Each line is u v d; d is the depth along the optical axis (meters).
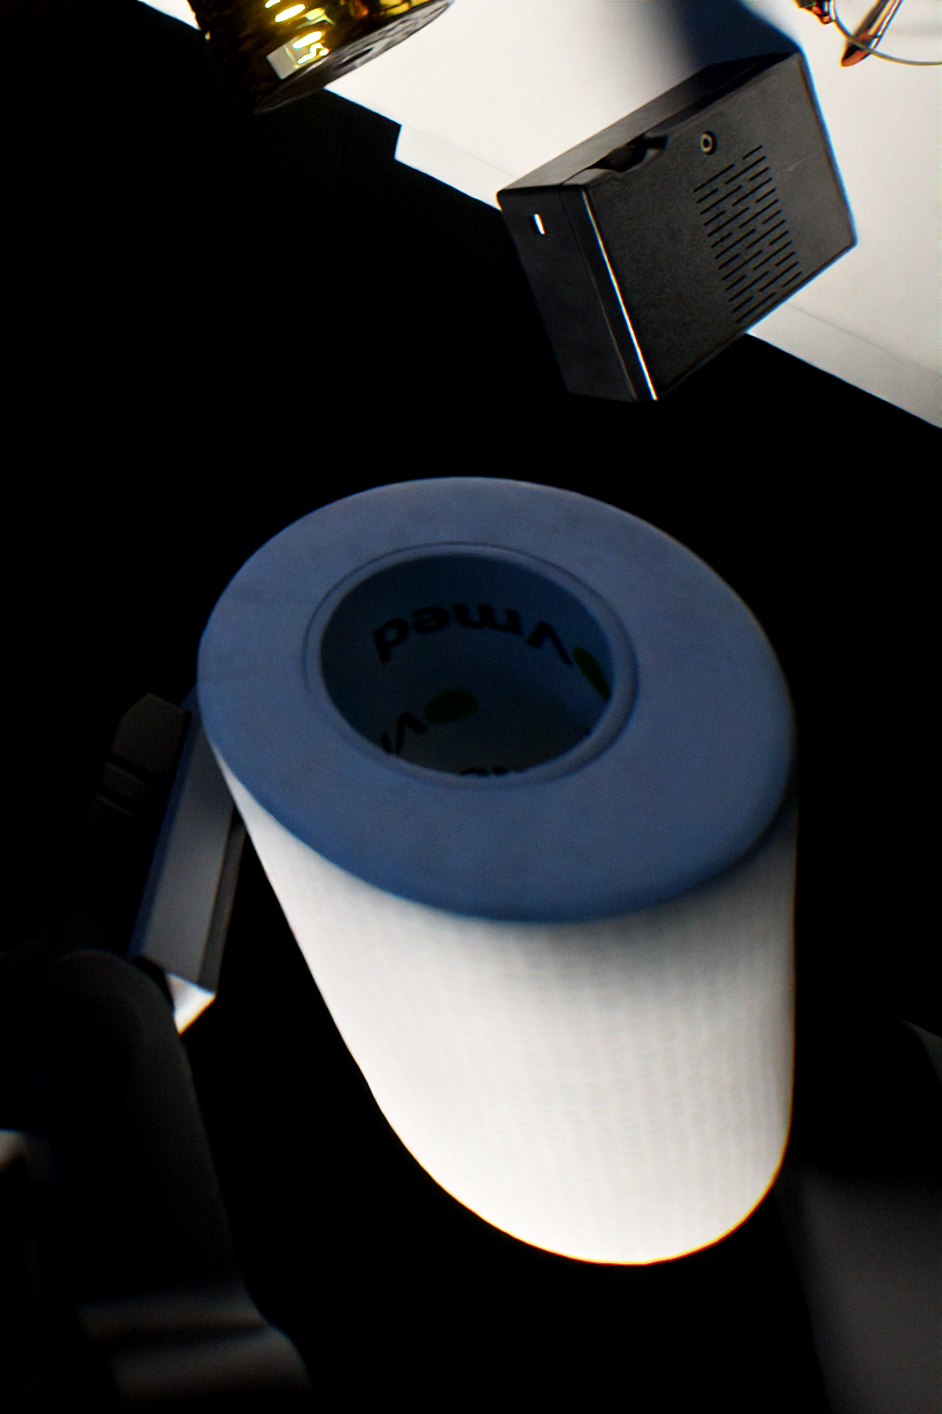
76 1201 0.073
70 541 2.824
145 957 0.090
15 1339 0.081
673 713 0.081
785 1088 0.101
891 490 1.308
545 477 1.760
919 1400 0.090
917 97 0.341
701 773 0.077
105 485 2.769
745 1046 0.089
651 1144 0.092
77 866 0.099
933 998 1.628
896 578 1.356
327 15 0.417
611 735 0.081
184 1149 0.078
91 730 3.801
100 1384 0.064
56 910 0.095
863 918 1.663
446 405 1.867
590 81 0.427
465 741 0.115
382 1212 2.507
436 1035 0.088
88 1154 0.075
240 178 2.024
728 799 0.075
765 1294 2.363
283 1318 2.335
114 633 3.314
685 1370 2.445
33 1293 0.083
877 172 0.361
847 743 1.533
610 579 0.092
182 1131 0.079
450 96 0.485
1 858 3.498
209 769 0.108
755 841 0.073
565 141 0.449
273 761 0.088
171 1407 0.062
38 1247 0.073
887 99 0.348
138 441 2.746
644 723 0.081
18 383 2.295
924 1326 0.093
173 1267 0.071
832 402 1.314
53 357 2.318
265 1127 2.727
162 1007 0.086
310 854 0.082
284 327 2.135
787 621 1.517
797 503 1.417
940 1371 0.090
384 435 2.044
